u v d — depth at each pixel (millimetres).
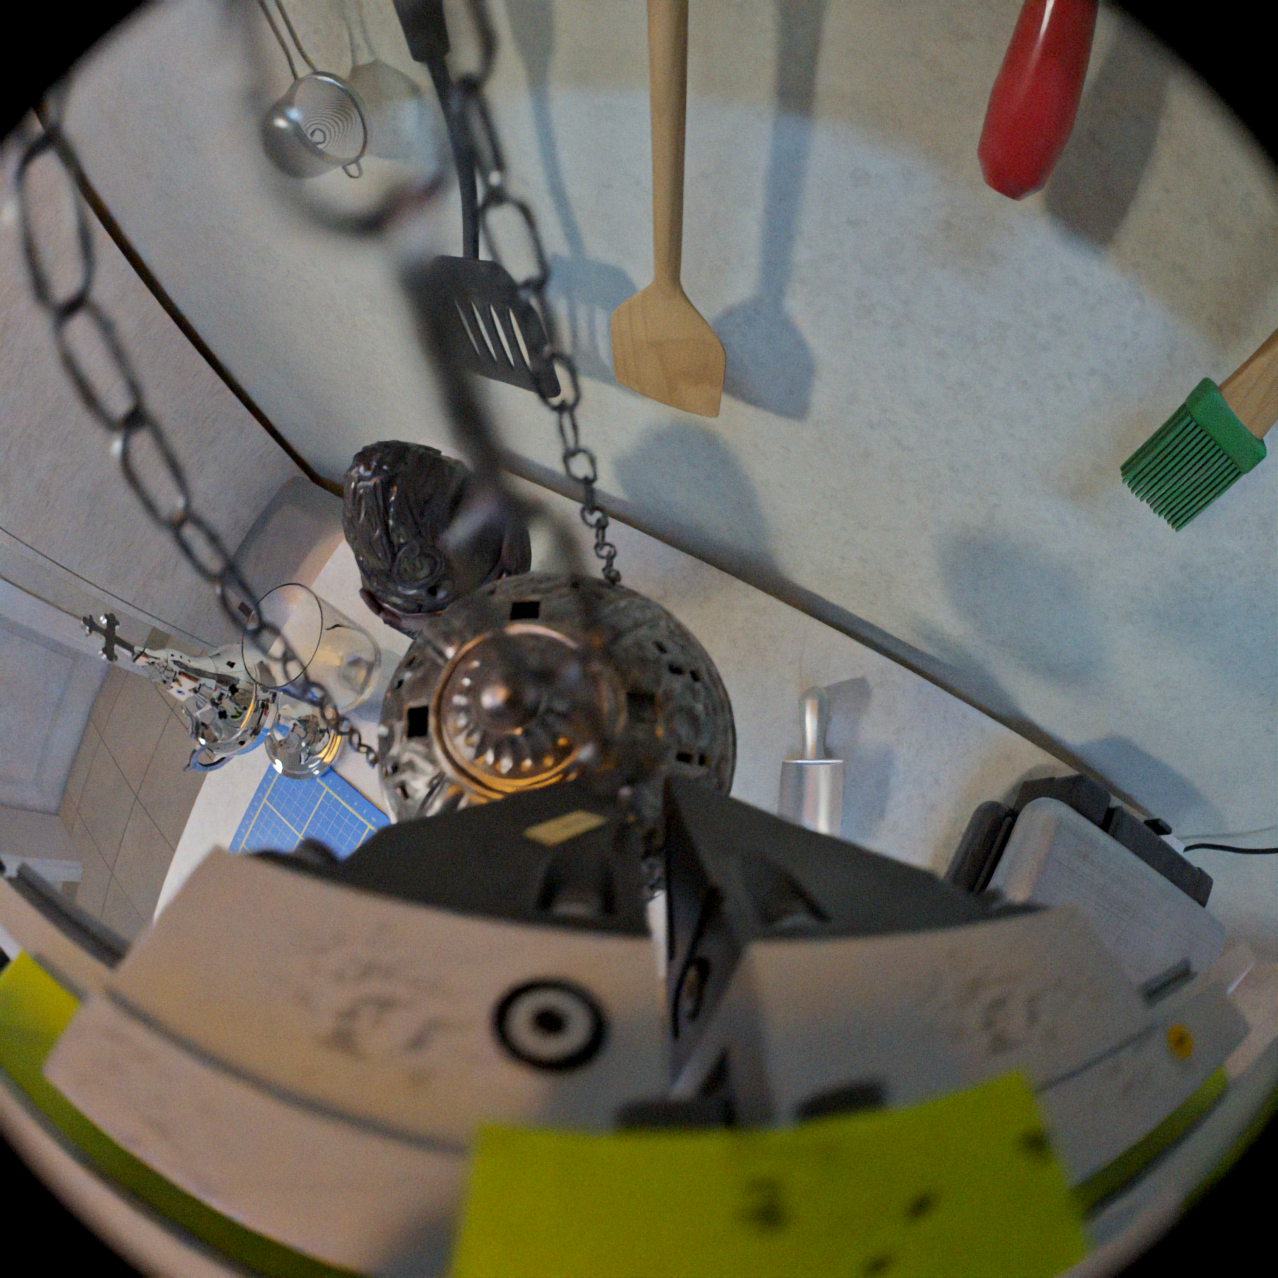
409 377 439
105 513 561
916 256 146
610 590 149
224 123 163
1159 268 78
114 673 1236
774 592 464
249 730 276
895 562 328
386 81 139
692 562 414
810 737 349
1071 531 208
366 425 609
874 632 425
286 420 777
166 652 225
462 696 115
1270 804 196
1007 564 261
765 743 369
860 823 347
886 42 71
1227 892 347
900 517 288
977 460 216
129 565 651
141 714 1186
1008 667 345
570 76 128
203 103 138
